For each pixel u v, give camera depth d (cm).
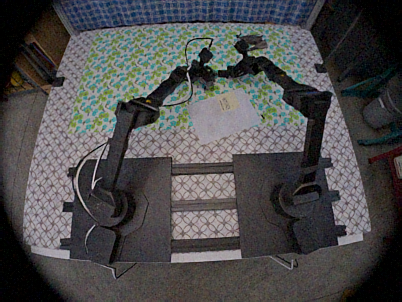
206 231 68.1
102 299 113.4
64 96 86.6
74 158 76.1
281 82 56.3
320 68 94.9
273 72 60.4
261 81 91.6
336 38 174.8
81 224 63.1
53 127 80.8
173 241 63.0
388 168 151.2
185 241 63.1
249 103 86.9
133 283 118.7
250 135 81.7
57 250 63.6
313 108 43.0
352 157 79.3
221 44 99.5
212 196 72.5
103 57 95.1
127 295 115.7
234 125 82.9
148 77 90.8
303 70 95.4
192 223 68.9
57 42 132.2
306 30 107.0
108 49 97.2
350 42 156.3
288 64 96.1
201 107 85.6
